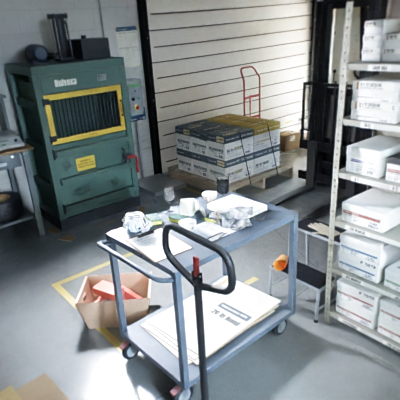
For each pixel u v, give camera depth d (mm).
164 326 2688
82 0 4793
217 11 5861
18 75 4464
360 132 4533
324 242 3976
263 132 5258
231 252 3912
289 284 2749
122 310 2659
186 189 5437
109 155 4659
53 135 4230
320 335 2856
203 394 1799
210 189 5281
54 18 4201
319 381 2513
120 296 2621
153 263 2173
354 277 2679
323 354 2702
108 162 4674
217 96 6201
